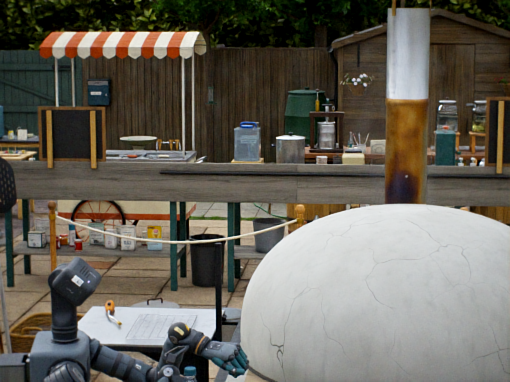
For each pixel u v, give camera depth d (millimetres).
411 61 4573
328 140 10864
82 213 11040
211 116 15658
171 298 9190
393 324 3724
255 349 4067
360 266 3864
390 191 4689
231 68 16214
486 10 21908
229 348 3171
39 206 13584
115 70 16370
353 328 3759
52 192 9357
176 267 9406
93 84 16288
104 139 9254
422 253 3869
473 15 21739
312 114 10882
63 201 11041
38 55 16494
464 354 3706
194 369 3098
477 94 14082
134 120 16459
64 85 16526
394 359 3710
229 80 16246
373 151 10790
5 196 6620
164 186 9261
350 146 10835
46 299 9158
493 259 3897
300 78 16147
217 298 4618
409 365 3703
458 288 3772
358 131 14289
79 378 3009
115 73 16377
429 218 4101
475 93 14083
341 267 3890
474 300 3759
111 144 16552
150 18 22220
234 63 16194
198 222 12534
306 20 20343
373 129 14270
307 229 4243
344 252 3944
